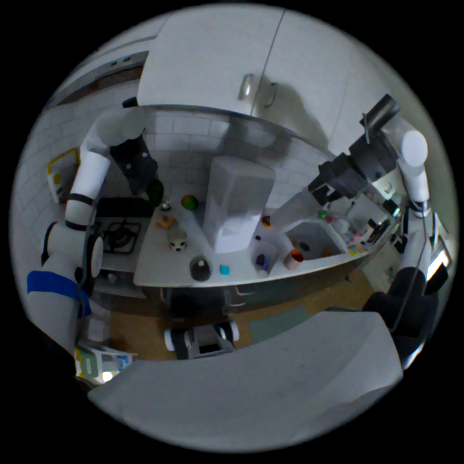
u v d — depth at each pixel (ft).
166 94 0.828
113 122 0.419
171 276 1.568
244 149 2.383
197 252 1.955
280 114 1.189
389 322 0.225
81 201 0.428
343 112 1.110
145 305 2.135
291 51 0.531
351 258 2.697
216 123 1.948
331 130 1.340
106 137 0.498
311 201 0.979
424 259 0.220
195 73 0.732
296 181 3.102
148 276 1.467
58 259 0.266
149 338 2.572
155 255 1.723
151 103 0.845
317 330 0.255
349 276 6.051
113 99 1.005
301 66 0.691
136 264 1.532
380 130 0.323
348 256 2.729
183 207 2.568
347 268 3.568
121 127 0.447
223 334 1.760
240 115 1.619
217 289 1.967
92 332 1.427
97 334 1.582
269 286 2.363
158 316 2.821
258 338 3.319
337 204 4.011
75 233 0.413
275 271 2.001
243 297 2.504
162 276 1.530
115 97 0.997
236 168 1.397
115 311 2.456
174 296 1.929
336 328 0.233
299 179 3.074
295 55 0.572
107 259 1.498
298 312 4.174
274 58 0.647
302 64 0.665
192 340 1.544
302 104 1.092
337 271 3.266
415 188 0.297
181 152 2.176
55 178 0.710
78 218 0.436
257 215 1.764
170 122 1.743
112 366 1.175
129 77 0.688
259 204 1.630
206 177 2.639
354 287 5.453
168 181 2.497
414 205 0.366
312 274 2.588
